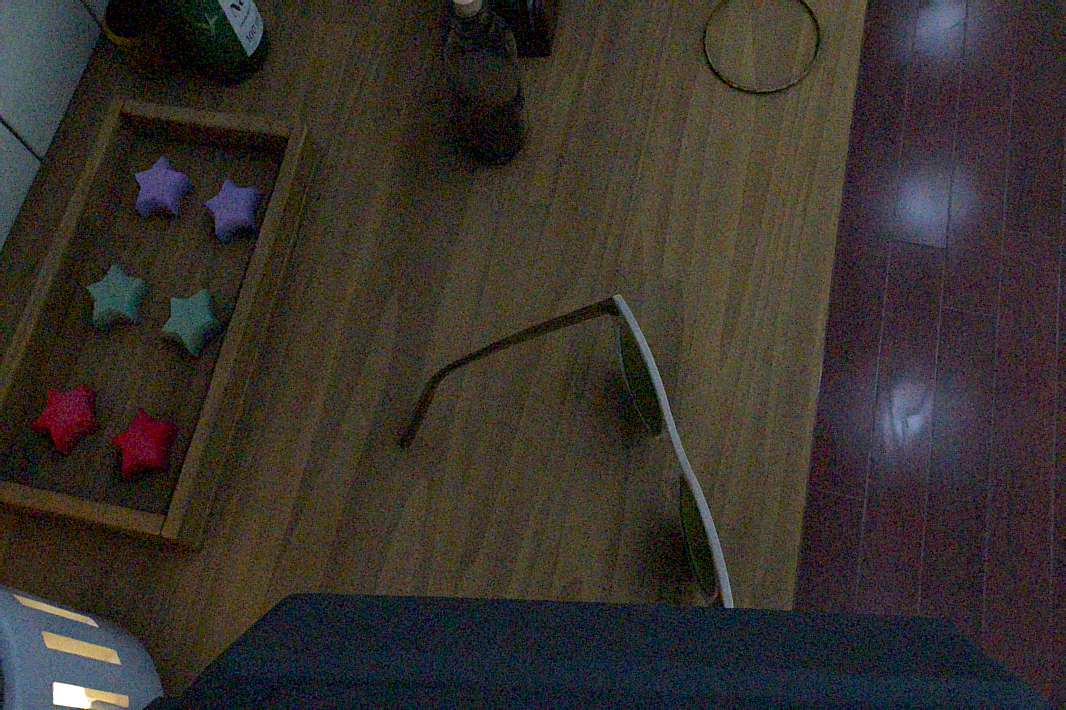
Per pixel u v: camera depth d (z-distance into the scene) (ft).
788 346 1.475
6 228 1.734
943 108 4.842
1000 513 4.079
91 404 1.559
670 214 1.589
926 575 4.023
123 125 1.728
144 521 1.413
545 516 1.424
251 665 0.330
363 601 0.394
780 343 1.479
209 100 1.806
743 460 1.418
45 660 1.132
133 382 1.578
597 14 1.764
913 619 0.388
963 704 0.317
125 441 1.492
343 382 1.551
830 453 4.264
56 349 1.621
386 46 1.801
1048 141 4.698
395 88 1.762
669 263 1.555
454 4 1.392
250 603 1.434
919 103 4.871
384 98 1.756
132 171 1.741
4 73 1.680
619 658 0.331
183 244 1.668
